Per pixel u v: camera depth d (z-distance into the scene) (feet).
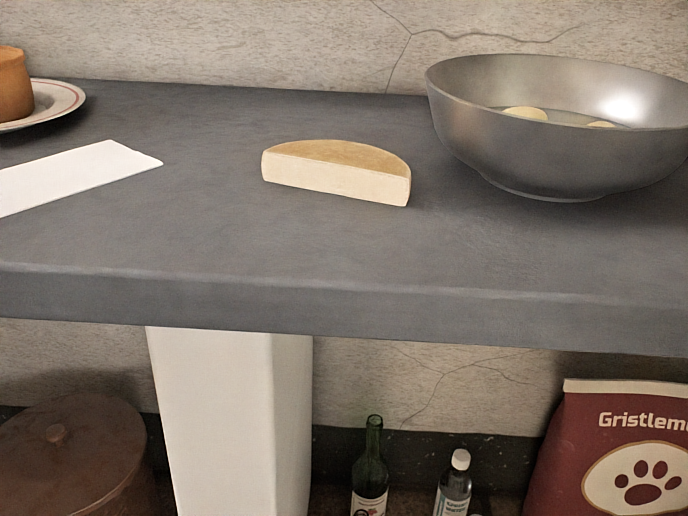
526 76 2.123
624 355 3.458
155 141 2.030
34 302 1.363
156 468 4.178
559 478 3.200
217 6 2.553
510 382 3.610
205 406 1.747
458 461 3.514
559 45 2.565
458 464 3.523
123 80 2.736
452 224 1.570
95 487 2.816
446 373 3.591
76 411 3.197
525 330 1.341
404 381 3.640
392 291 1.303
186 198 1.646
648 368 3.494
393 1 2.511
